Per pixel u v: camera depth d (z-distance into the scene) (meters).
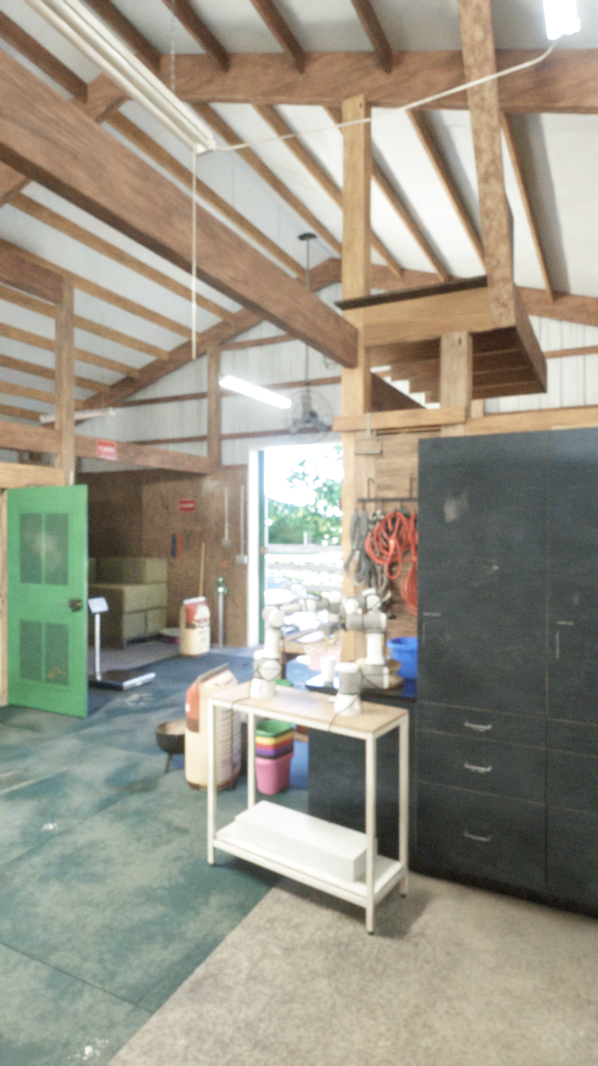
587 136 3.842
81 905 2.674
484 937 2.470
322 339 3.197
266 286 2.678
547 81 3.202
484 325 3.324
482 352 3.769
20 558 5.600
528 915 2.611
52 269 6.486
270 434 8.384
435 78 3.466
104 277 6.984
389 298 3.490
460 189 5.036
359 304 3.585
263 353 8.519
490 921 2.570
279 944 2.426
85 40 1.636
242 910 2.642
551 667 2.583
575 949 2.401
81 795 3.771
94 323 7.775
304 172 5.608
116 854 3.091
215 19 3.791
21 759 4.353
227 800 3.705
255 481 8.541
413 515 3.371
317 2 3.378
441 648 2.793
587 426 2.519
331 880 2.609
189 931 2.503
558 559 2.569
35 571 5.512
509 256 3.056
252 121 4.944
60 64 4.433
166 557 9.077
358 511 3.533
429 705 2.819
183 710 5.526
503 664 2.671
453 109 3.486
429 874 2.910
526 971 2.281
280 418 8.404
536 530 2.607
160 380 9.338
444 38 3.361
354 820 2.996
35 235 6.043
